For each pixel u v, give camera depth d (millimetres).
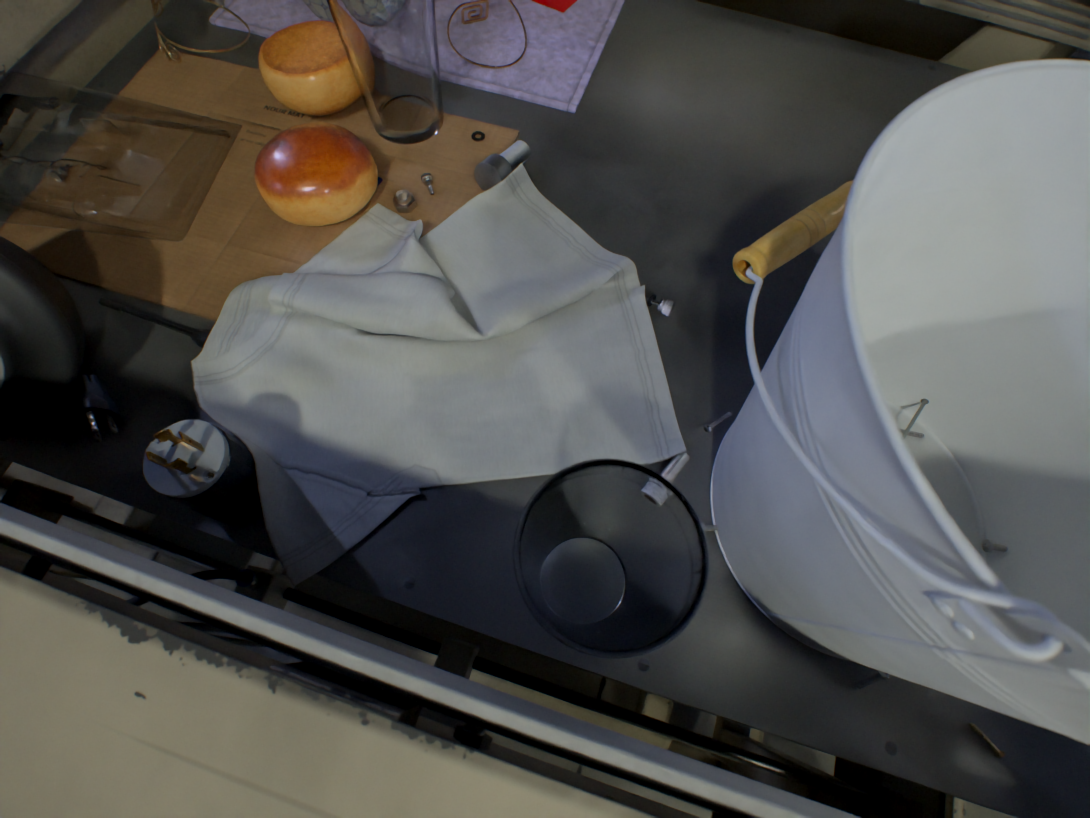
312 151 455
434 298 426
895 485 166
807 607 290
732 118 573
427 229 496
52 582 301
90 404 399
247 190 507
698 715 1075
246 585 471
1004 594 139
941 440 434
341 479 407
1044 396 357
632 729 904
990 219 300
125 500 397
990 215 298
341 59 496
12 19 482
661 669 367
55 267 467
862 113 585
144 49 584
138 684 207
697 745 489
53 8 512
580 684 1090
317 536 389
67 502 571
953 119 237
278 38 515
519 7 626
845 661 373
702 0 818
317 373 435
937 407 422
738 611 383
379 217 495
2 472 783
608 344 459
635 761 215
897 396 438
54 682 206
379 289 436
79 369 404
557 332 462
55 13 515
